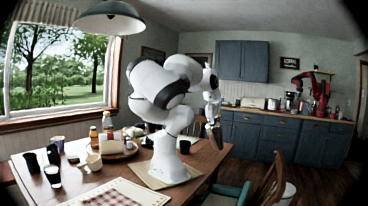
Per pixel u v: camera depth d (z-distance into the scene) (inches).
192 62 22.83
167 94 19.28
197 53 134.04
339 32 69.08
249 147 100.98
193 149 49.89
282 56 104.75
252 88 118.05
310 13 61.53
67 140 67.53
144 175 32.47
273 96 111.47
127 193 25.78
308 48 94.87
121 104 97.72
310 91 97.83
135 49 100.70
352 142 81.08
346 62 80.56
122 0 73.87
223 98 125.07
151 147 49.55
